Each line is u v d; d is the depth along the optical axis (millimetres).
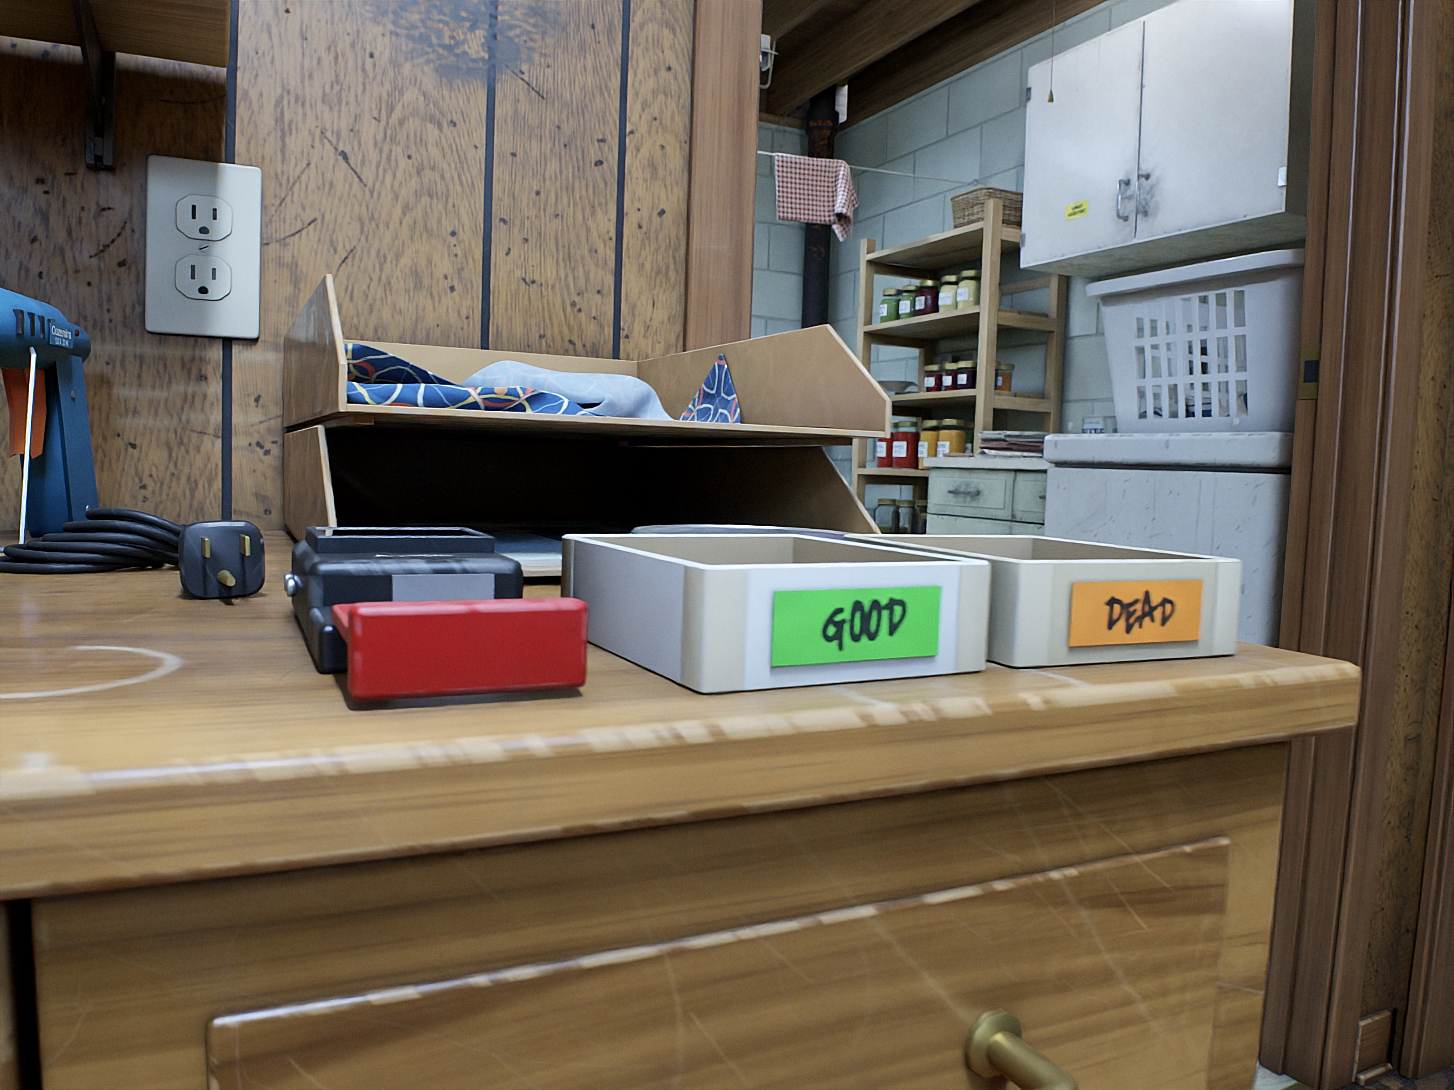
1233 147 2479
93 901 181
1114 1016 292
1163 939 298
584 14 781
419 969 208
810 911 247
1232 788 310
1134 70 2749
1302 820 1320
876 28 3807
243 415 703
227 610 345
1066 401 3389
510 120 764
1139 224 2746
